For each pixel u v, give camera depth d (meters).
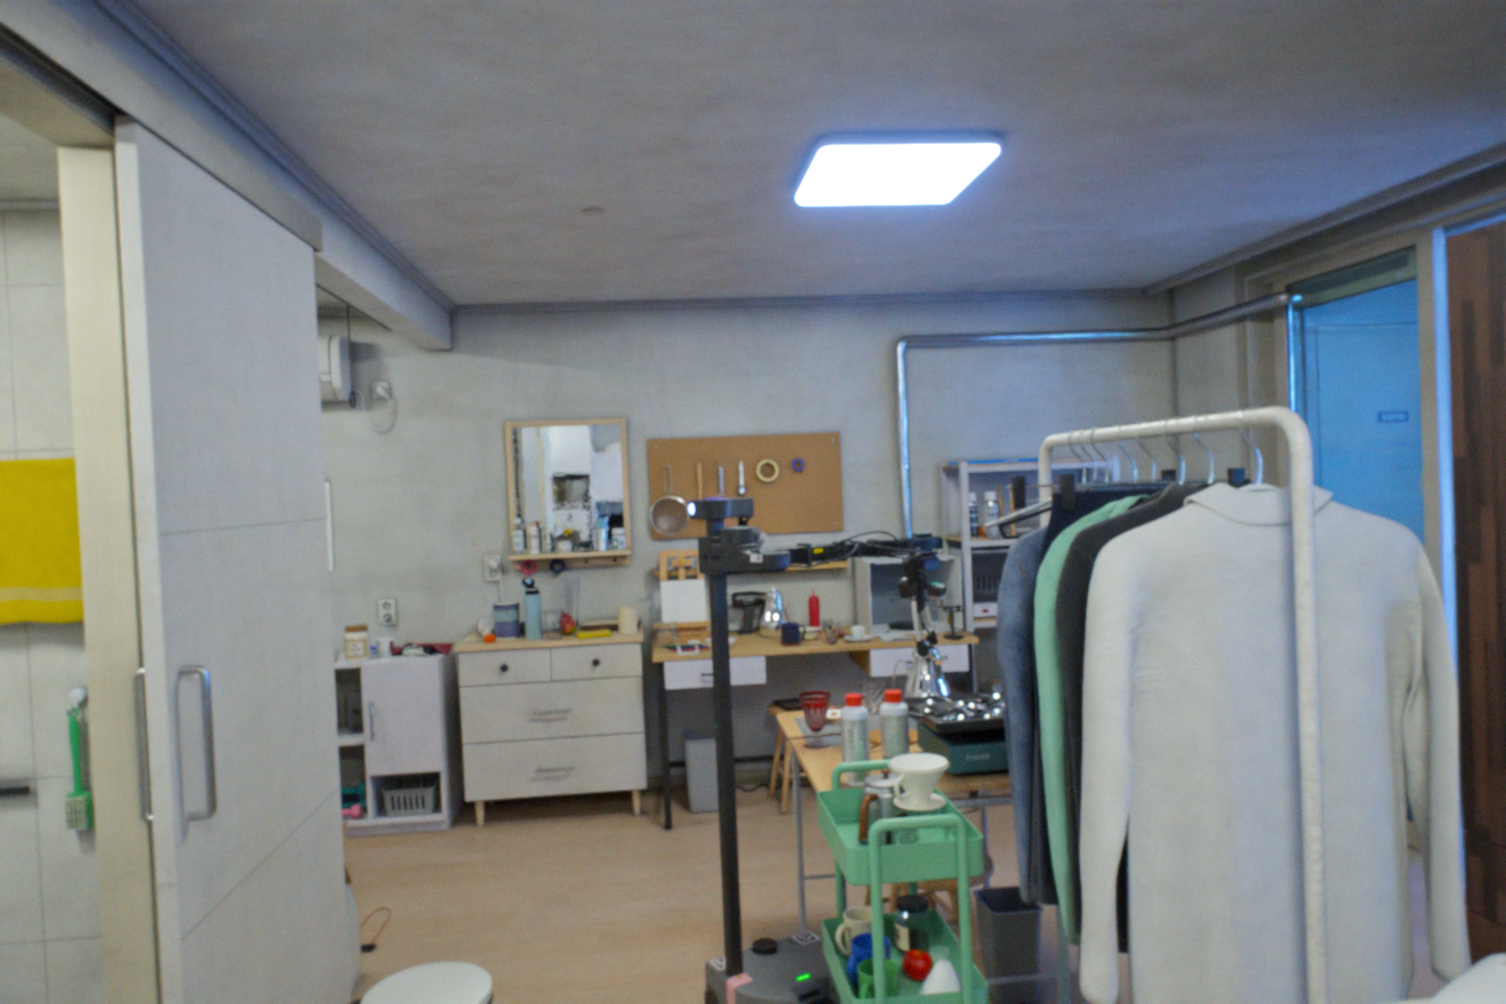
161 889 1.744
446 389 4.744
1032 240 3.894
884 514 4.954
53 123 1.666
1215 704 1.367
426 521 4.744
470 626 4.771
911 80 2.269
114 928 1.802
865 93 2.334
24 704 2.474
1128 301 5.057
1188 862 1.385
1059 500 1.687
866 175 2.790
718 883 3.690
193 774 1.823
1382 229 3.627
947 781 2.412
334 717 2.630
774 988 2.586
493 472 4.770
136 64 1.833
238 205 2.146
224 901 1.928
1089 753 1.369
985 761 2.434
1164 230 3.822
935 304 4.963
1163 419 5.084
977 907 2.875
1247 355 4.470
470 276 4.110
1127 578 1.359
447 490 4.751
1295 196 3.409
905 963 2.140
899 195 3.003
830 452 4.906
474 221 3.285
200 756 1.854
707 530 2.652
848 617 4.945
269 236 2.318
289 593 2.345
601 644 4.418
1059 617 1.502
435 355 4.736
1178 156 2.912
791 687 4.923
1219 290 4.664
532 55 2.055
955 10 1.936
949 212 3.426
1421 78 2.388
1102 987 1.364
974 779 2.419
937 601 4.437
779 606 4.606
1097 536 1.497
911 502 4.894
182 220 1.878
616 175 2.866
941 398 4.973
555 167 2.772
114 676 1.795
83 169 1.777
